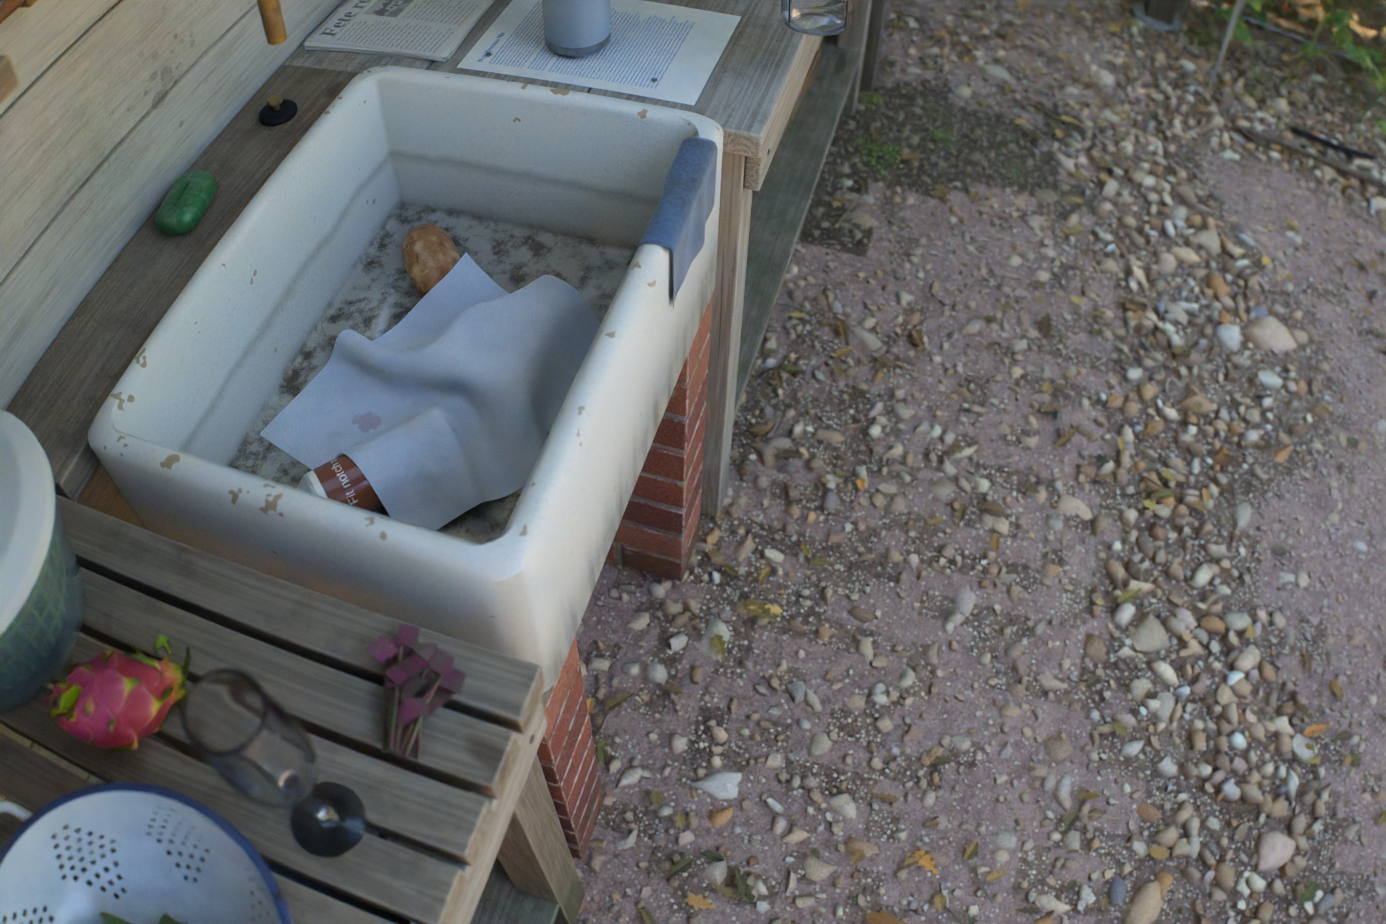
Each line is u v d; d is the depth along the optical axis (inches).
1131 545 74.10
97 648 31.12
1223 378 83.70
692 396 56.23
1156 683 68.05
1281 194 97.66
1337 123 107.15
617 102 45.16
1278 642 69.15
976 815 62.51
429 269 48.33
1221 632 69.57
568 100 45.42
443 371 44.34
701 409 60.26
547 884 47.73
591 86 47.39
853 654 68.91
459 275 48.69
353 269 50.72
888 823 62.36
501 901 51.62
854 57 92.96
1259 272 90.91
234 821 28.23
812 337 84.11
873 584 71.85
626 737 65.48
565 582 37.79
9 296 35.47
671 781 63.95
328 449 44.89
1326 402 82.11
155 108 41.00
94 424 35.10
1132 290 88.65
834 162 96.26
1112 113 103.09
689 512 66.00
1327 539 73.88
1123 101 105.33
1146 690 67.18
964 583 71.96
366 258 51.45
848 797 63.05
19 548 26.23
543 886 48.53
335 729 30.09
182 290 38.91
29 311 36.90
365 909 50.55
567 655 43.00
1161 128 102.56
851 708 66.81
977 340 84.26
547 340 45.16
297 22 49.40
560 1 45.81
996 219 92.67
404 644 31.09
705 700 66.87
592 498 38.58
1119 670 68.43
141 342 38.52
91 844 25.07
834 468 77.29
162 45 39.95
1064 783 63.33
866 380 81.82
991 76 105.98
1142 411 81.20
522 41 49.64
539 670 31.43
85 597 32.15
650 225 40.74
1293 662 68.10
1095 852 61.03
